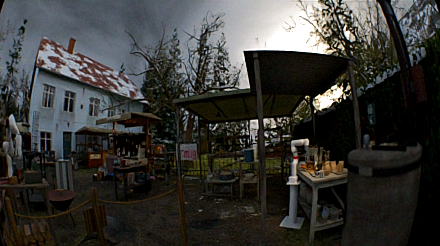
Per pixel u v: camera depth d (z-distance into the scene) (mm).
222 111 5237
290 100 4159
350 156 619
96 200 944
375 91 1085
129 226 2146
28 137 3687
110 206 2785
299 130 4996
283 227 2094
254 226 2296
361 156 511
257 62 1749
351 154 620
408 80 393
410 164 235
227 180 3705
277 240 1795
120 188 3276
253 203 3302
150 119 6172
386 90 871
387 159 348
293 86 2740
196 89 9672
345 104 1876
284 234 1898
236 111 5189
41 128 4720
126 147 5943
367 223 397
